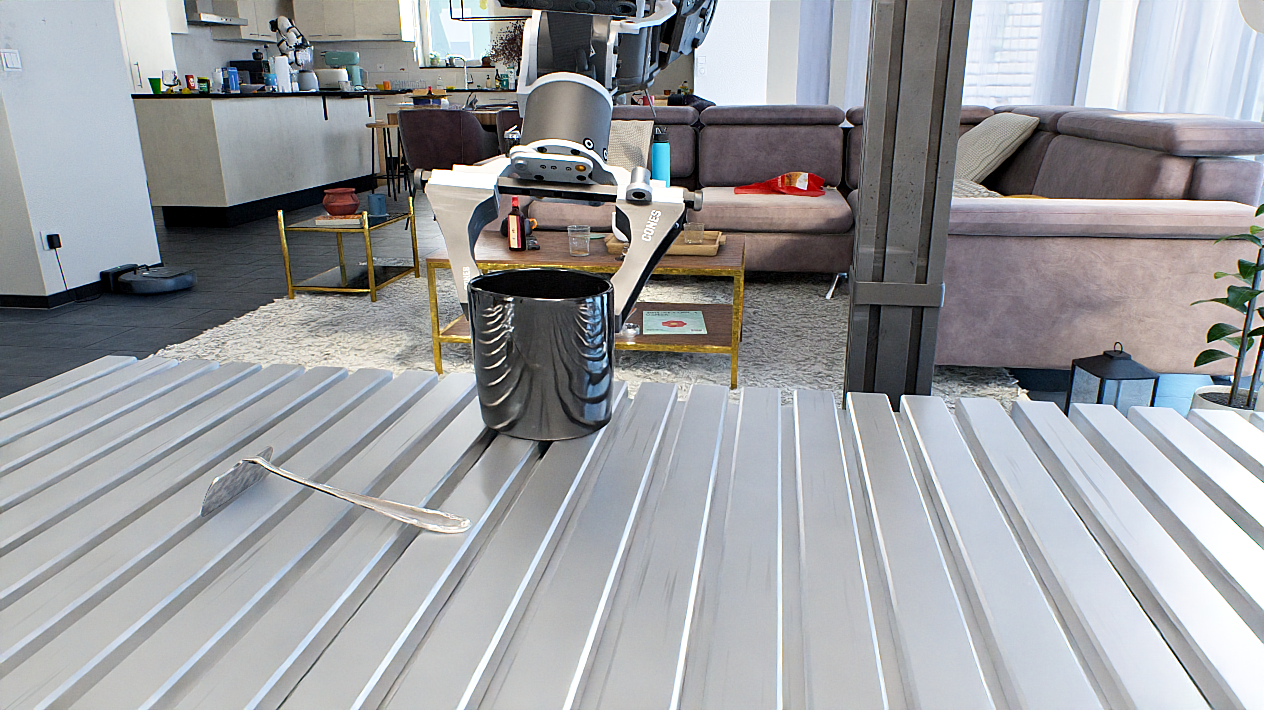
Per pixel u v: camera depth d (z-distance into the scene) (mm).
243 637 295
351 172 7568
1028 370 2858
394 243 5268
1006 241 2366
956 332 2462
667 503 387
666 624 300
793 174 3994
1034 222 2313
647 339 2718
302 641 293
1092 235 2321
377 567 345
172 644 291
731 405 538
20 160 3583
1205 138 2397
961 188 3341
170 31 8128
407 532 373
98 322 3534
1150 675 273
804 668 291
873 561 361
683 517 374
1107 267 2343
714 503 412
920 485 429
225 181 5804
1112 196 2675
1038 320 2414
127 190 4191
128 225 4207
